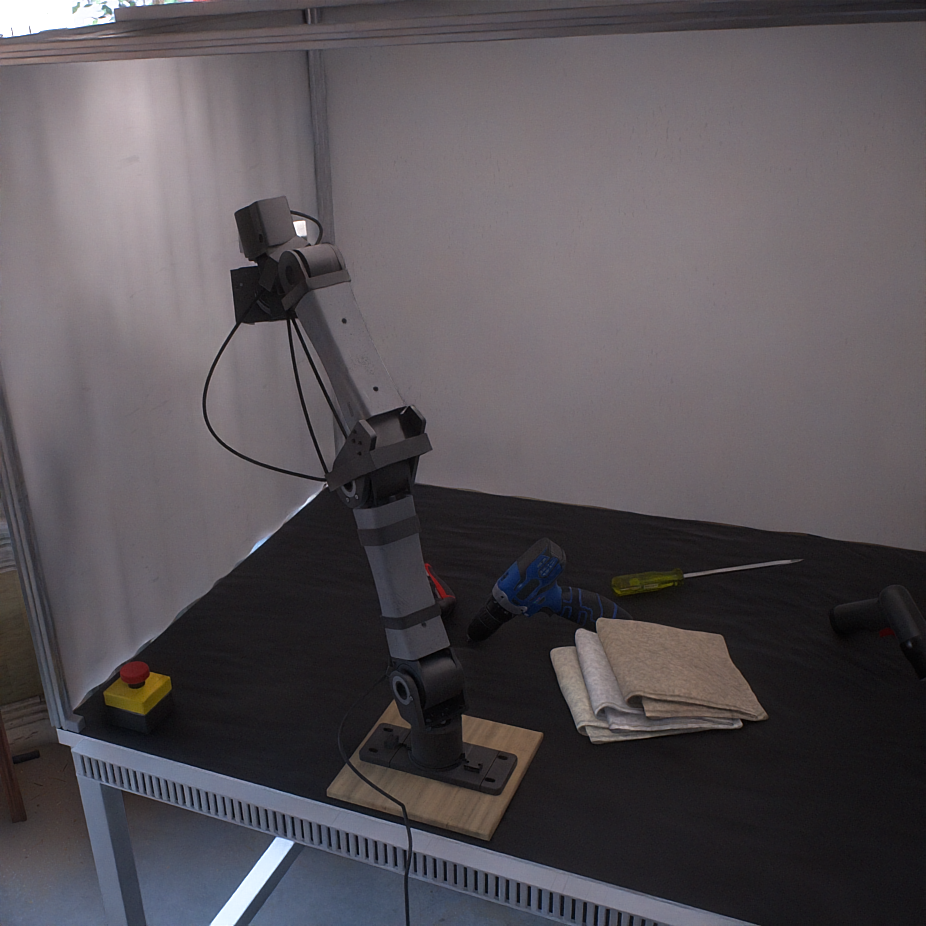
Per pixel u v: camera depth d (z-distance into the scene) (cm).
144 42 106.7
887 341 172.8
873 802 132.9
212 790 145.4
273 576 194.3
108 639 169.6
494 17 91.1
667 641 158.1
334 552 200.3
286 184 195.3
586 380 198.3
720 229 176.9
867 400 177.7
